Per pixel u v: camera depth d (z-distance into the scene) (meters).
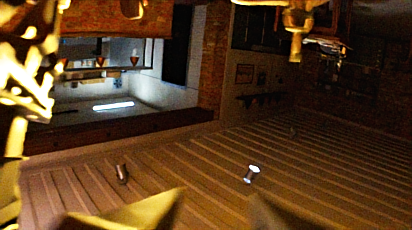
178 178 3.149
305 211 2.604
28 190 2.255
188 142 4.364
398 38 4.896
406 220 2.375
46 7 0.133
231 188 3.009
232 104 5.535
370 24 4.129
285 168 3.707
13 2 0.132
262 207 0.102
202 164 3.617
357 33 5.532
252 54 5.579
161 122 4.256
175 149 4.020
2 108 0.127
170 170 3.299
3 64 0.093
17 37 0.118
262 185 3.131
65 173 2.768
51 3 0.144
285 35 2.145
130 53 6.762
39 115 0.152
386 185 3.194
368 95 5.755
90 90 6.972
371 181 3.331
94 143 3.427
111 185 2.749
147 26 3.583
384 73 5.526
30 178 2.494
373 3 2.751
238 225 2.354
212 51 4.738
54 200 2.196
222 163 3.689
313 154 4.259
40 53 0.136
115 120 3.867
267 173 3.465
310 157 4.178
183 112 4.727
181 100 5.993
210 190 2.922
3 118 0.126
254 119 6.071
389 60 5.396
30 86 0.136
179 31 8.146
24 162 2.649
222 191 2.966
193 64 5.523
